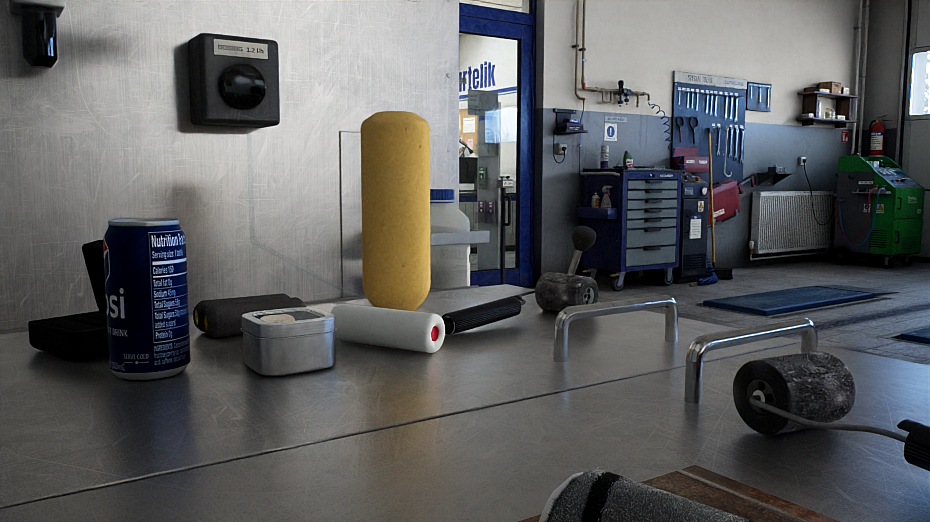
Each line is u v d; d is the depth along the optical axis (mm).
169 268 570
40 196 1047
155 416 487
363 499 361
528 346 692
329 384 563
